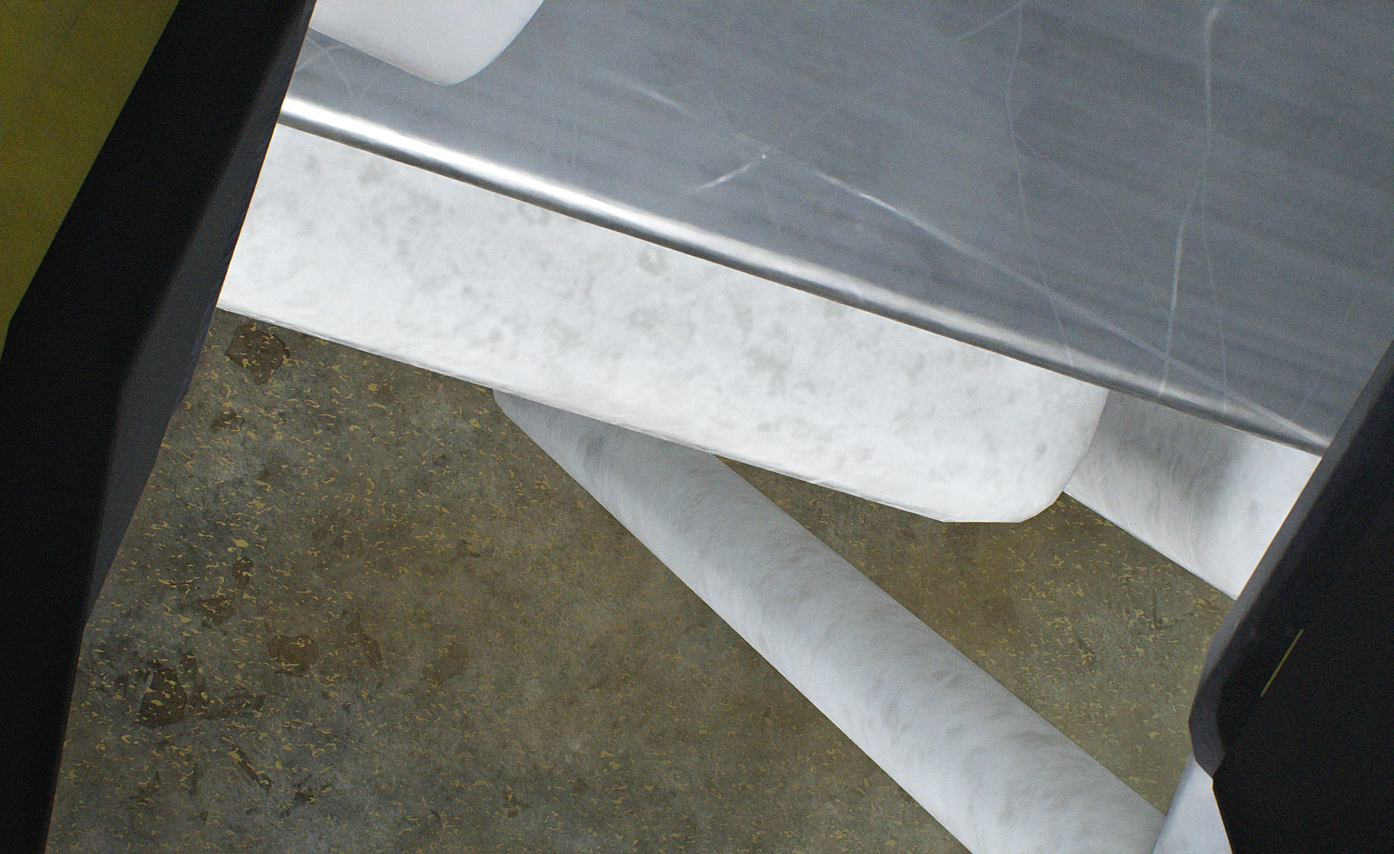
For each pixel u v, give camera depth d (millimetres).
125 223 72
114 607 1188
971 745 463
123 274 70
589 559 1243
